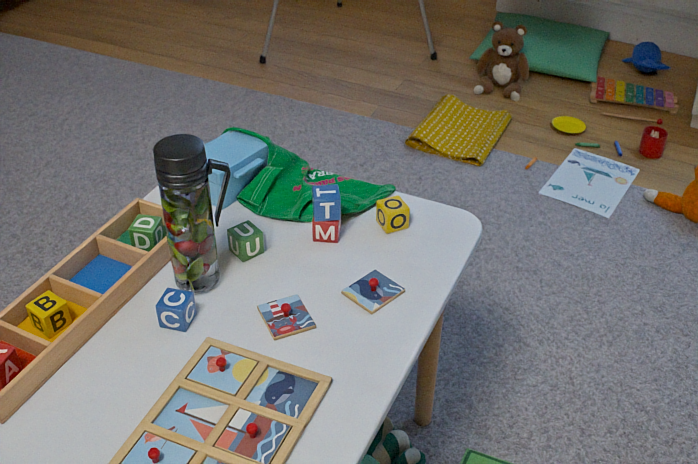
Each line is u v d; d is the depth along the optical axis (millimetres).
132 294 1079
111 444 880
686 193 2045
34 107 2509
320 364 990
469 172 2236
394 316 1063
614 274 1886
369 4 3271
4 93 2588
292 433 889
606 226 2043
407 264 1152
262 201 1268
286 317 1048
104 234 1145
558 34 2841
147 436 879
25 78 2680
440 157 2297
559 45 2766
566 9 3057
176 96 2576
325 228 1172
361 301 1077
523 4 3124
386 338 1029
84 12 3175
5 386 893
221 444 874
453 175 2222
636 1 2977
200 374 958
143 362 984
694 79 2782
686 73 2821
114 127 2408
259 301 1081
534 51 2735
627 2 3002
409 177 2208
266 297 1088
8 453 864
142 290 1093
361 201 1271
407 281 1121
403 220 1206
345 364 991
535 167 2266
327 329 1040
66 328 1019
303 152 2304
